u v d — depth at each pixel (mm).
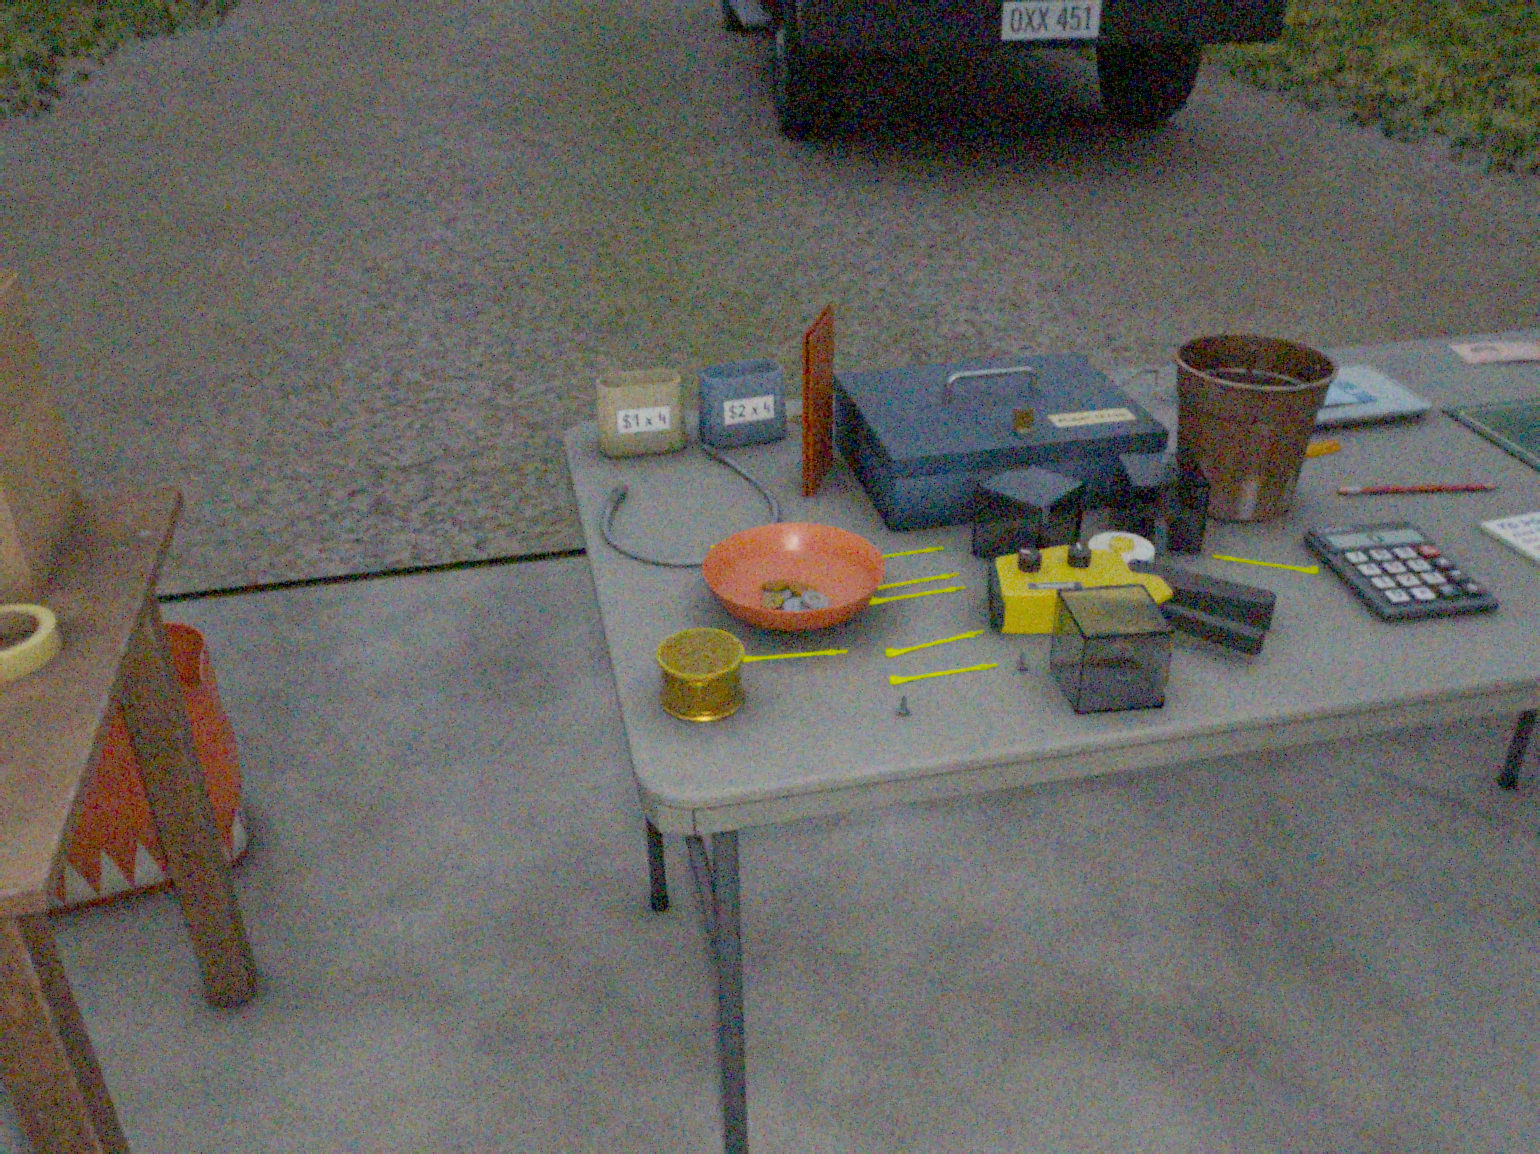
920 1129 1698
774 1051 1805
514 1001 1884
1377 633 1273
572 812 2228
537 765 2335
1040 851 2133
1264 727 1181
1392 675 1214
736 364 1650
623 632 1291
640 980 1914
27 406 1432
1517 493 1515
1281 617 1299
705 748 1135
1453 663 1229
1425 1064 1773
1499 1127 1690
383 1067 1790
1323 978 1901
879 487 1473
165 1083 1773
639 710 1183
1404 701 1195
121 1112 1735
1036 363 1634
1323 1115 1708
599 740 2394
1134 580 1282
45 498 1450
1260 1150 1666
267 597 2829
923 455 1417
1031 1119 1708
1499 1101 1723
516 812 2229
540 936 1990
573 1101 1740
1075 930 1986
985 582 1363
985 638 1274
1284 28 8847
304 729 2432
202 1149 1686
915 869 2101
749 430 1639
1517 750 2215
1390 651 1247
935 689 1204
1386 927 1984
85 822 1981
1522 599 1322
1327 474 1561
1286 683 1205
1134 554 1339
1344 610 1309
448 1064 1793
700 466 1601
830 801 1118
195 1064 1798
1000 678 1218
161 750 1677
